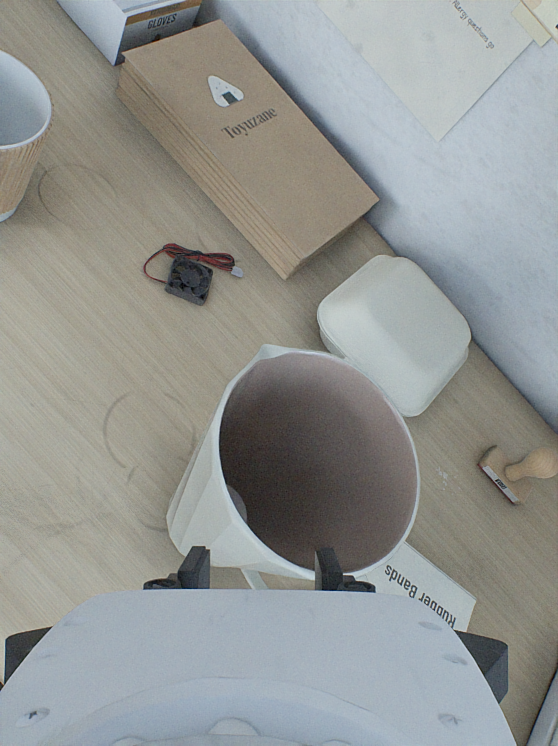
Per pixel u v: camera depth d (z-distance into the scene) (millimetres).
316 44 667
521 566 640
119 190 597
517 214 633
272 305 628
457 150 635
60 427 484
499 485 661
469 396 705
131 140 628
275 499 484
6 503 446
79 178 582
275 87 683
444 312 625
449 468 649
